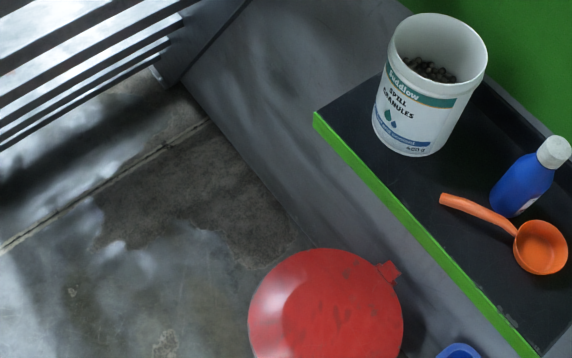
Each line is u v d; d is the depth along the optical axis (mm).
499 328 470
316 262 1006
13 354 1339
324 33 781
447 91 431
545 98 479
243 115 1398
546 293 465
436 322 1050
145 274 1468
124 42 1156
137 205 1577
